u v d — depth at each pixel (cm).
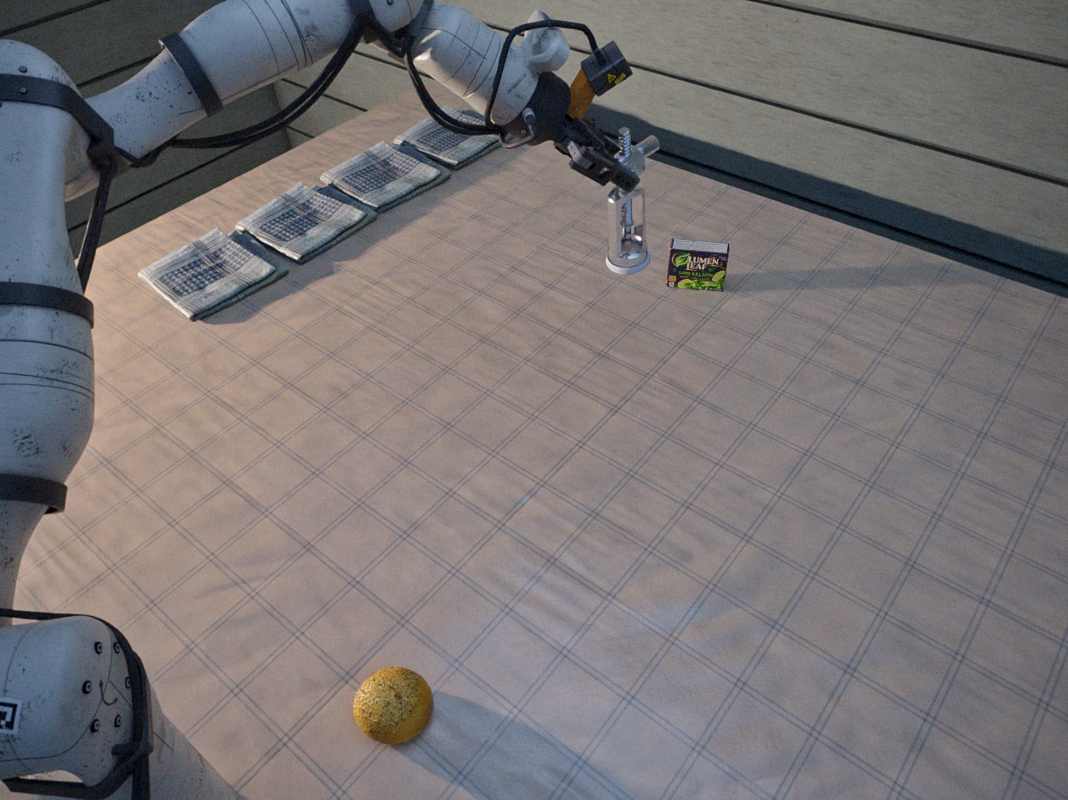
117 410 108.5
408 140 155.2
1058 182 123.9
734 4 139.8
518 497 95.0
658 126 165.4
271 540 92.1
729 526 90.8
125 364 115.2
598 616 83.5
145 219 236.8
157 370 114.0
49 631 48.3
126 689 52.3
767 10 136.7
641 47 157.0
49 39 196.9
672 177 145.5
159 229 140.6
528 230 135.2
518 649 81.2
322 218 137.9
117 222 230.5
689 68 152.9
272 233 134.0
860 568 86.1
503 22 175.9
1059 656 78.2
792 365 109.0
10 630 48.9
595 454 99.3
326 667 80.7
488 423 103.8
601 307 119.7
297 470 99.5
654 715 75.8
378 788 72.2
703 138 160.1
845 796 70.0
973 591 83.6
